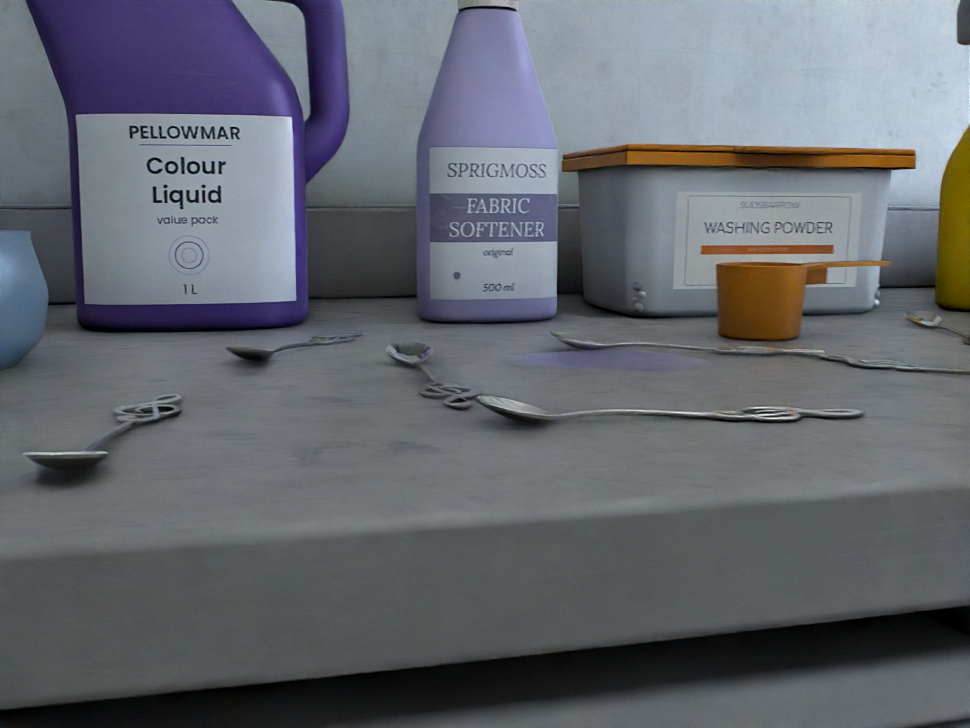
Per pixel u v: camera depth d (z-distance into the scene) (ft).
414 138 2.892
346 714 0.969
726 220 2.337
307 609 0.830
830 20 3.158
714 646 1.121
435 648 0.861
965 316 2.415
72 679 0.791
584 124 3.007
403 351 1.681
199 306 2.074
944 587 0.980
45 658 0.784
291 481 0.950
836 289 2.426
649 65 3.033
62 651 0.786
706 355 1.765
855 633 1.154
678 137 3.083
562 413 1.214
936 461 1.026
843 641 1.132
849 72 3.195
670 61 3.048
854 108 3.215
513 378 1.525
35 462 0.944
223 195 2.055
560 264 2.987
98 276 2.051
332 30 2.141
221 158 2.046
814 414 1.237
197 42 2.018
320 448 1.080
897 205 3.295
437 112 2.194
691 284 2.346
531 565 0.873
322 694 1.009
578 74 2.984
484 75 2.193
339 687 1.024
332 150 2.181
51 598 0.780
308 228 2.799
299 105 2.135
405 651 0.855
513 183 2.211
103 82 1.997
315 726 0.948
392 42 2.844
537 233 2.244
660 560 0.902
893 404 1.325
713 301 2.370
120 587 0.791
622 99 3.026
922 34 3.242
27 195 2.664
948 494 0.968
